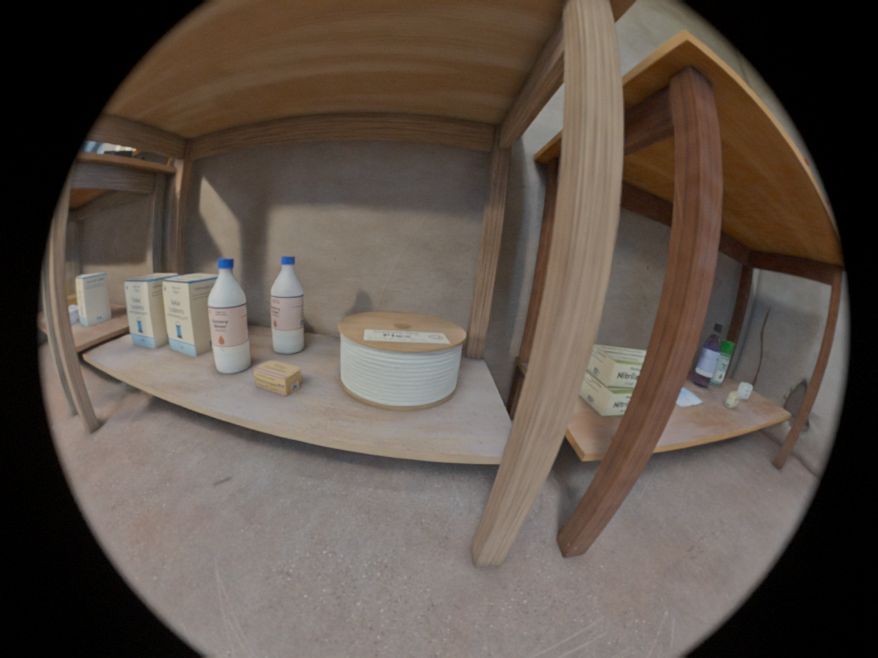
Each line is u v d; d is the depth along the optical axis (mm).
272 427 354
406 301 793
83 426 287
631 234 746
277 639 165
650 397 274
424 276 774
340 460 560
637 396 299
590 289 224
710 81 146
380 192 703
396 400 460
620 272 782
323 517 402
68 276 580
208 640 107
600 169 194
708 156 181
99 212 588
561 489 537
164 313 496
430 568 341
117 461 289
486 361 852
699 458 599
